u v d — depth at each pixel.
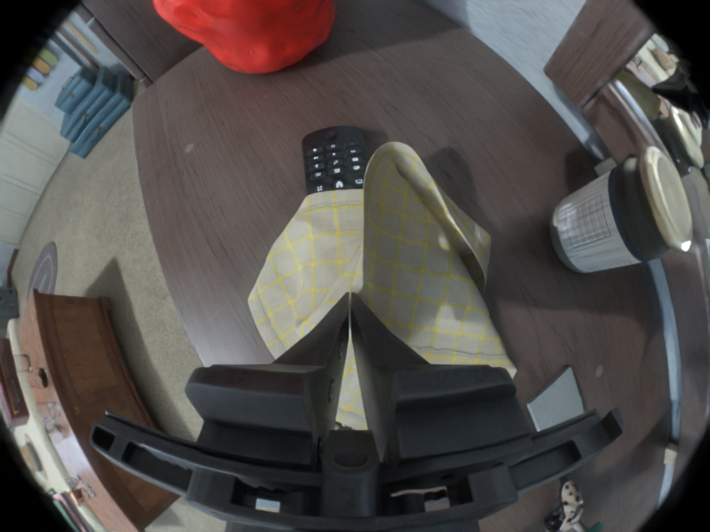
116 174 1.140
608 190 0.110
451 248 0.176
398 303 0.163
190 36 0.137
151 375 0.973
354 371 0.160
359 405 0.175
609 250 0.122
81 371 0.633
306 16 0.152
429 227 0.180
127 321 1.012
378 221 0.167
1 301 0.835
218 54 0.175
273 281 0.191
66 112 0.816
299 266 0.190
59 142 1.088
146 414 0.871
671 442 0.134
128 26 0.160
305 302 0.175
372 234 0.160
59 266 1.100
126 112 1.226
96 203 1.128
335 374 0.086
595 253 0.137
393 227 0.174
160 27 0.206
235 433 0.051
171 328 0.997
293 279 0.193
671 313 0.160
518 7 0.152
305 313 0.174
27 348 0.467
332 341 0.083
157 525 0.825
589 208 0.131
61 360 0.547
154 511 0.513
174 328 0.998
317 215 0.178
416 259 0.174
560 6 0.108
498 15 0.184
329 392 0.075
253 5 0.111
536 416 0.167
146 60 0.244
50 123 0.860
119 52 0.192
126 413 0.762
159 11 0.093
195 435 0.928
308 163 0.186
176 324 0.999
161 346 0.991
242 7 0.110
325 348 0.079
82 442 0.433
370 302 0.148
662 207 0.069
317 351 0.077
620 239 0.108
